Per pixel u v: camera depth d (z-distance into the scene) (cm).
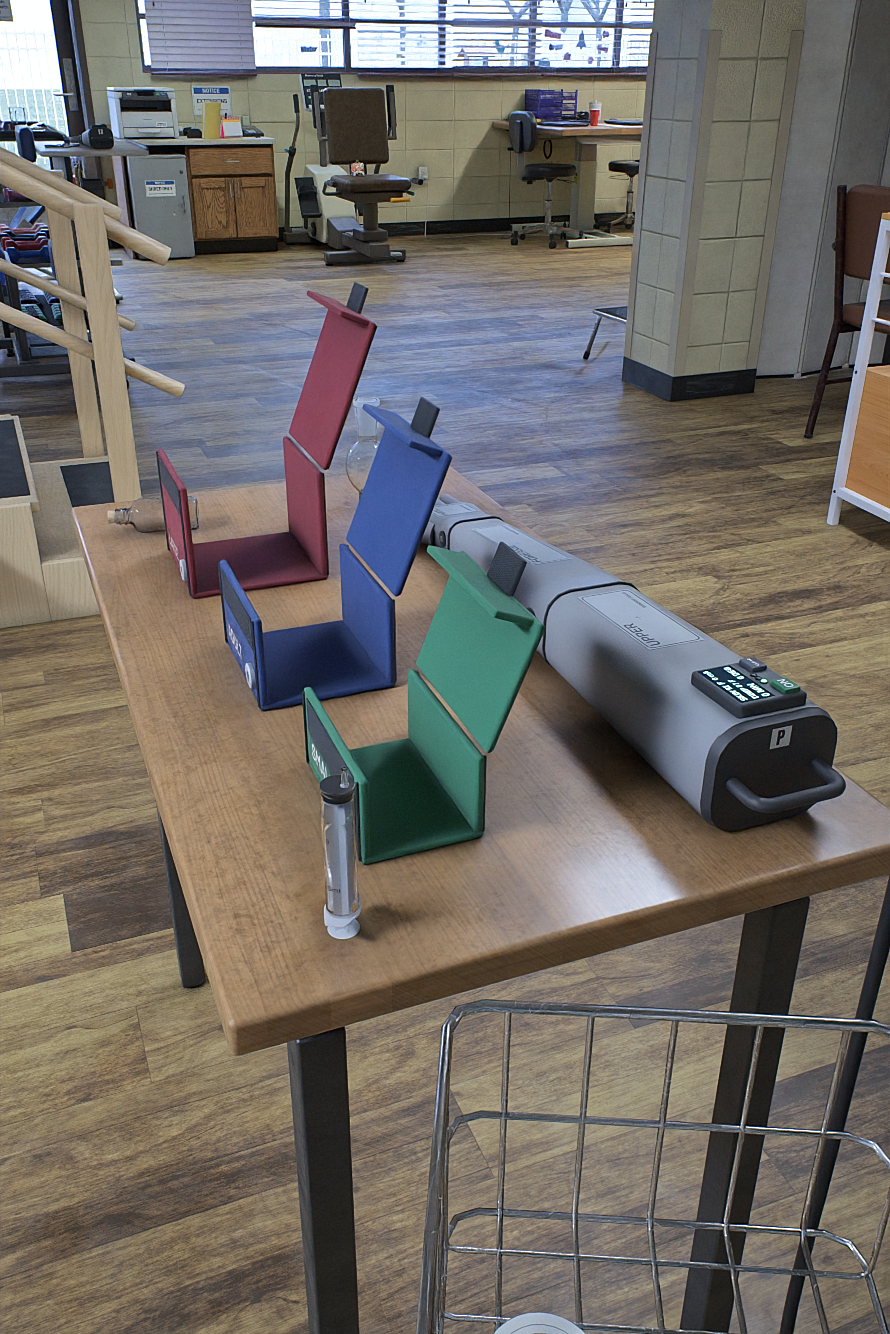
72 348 256.3
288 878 75.9
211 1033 162.2
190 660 103.7
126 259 801.4
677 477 383.2
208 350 550.4
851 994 169.7
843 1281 130.1
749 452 408.2
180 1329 124.8
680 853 78.5
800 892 77.9
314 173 829.7
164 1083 154.3
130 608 113.6
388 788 84.3
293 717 94.7
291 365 524.2
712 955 176.8
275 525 134.3
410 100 879.3
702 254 445.5
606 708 90.9
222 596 104.0
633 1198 139.1
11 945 178.4
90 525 133.9
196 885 75.2
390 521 98.3
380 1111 150.3
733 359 472.1
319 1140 78.2
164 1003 167.4
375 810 81.8
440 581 119.9
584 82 922.3
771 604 292.6
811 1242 60.4
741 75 419.5
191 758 89.0
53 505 311.6
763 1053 93.2
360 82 860.7
